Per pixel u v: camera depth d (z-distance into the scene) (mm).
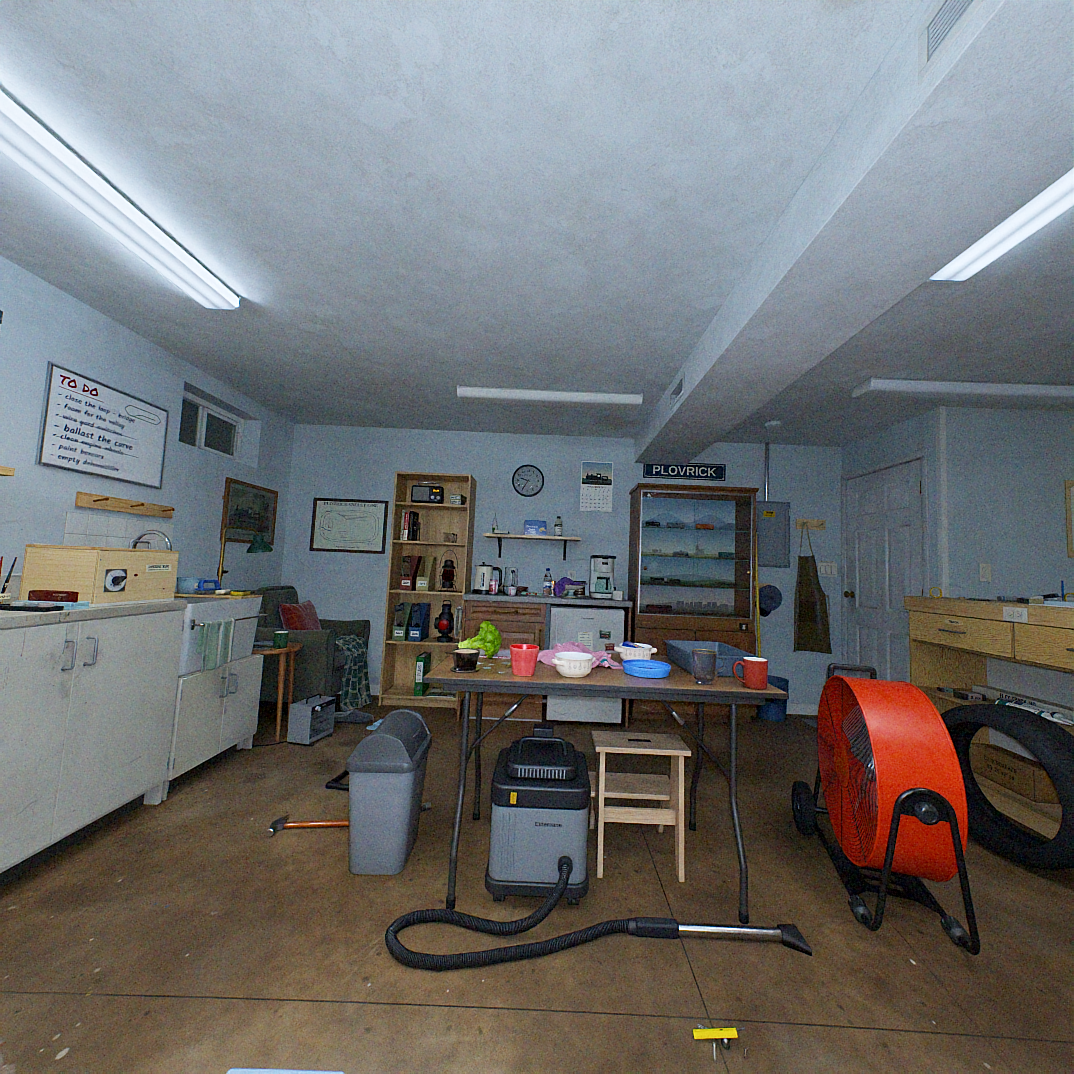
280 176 1441
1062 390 2637
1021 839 2027
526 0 972
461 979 1254
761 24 997
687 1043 1114
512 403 3117
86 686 1702
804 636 3906
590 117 1209
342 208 1557
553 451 4034
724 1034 1111
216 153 1372
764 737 3253
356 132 1282
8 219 1698
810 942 1438
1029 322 2056
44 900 1487
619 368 2668
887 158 1054
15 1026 1101
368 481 4013
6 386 1943
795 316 1687
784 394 2944
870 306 1610
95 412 2301
